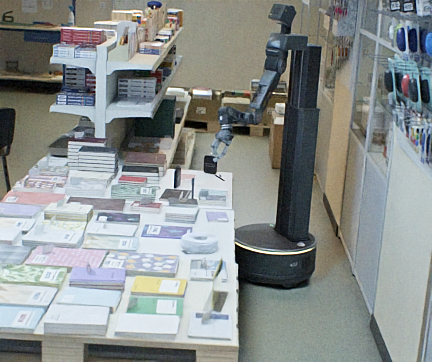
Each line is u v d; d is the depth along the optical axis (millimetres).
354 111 5566
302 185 4850
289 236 4956
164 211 4236
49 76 11142
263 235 4992
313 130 4779
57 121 9288
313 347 4112
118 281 3150
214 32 11370
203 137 8918
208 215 4181
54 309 2881
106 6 11290
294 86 4810
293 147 4853
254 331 4251
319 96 7593
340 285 4948
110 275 3205
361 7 5397
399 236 3855
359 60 5474
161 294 3133
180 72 11523
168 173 4993
